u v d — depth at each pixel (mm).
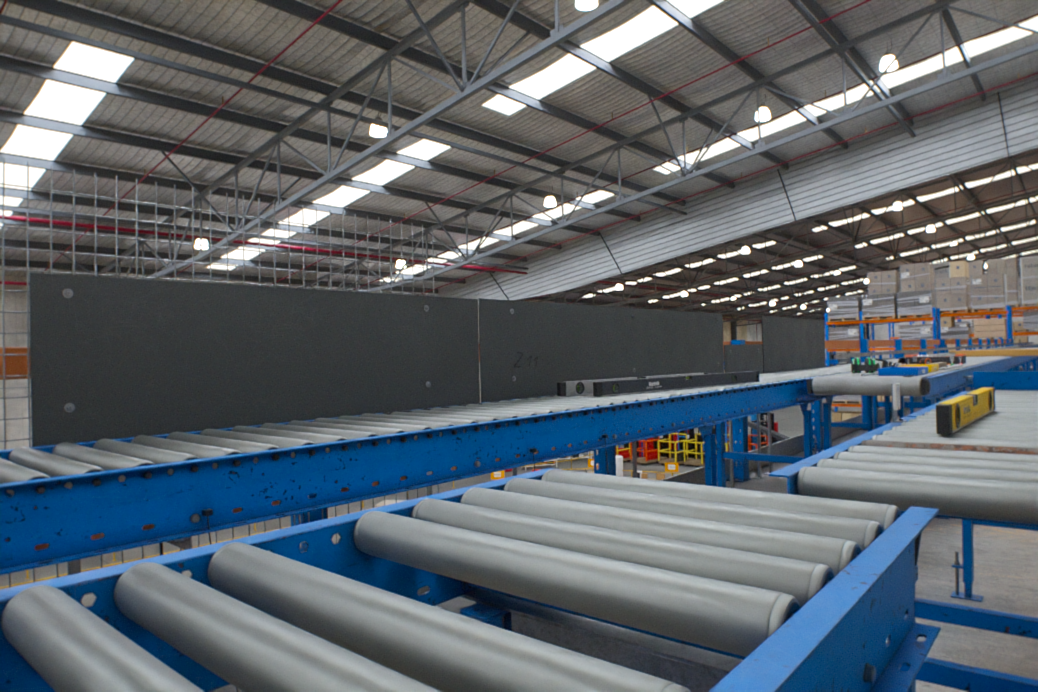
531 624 844
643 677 372
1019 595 2418
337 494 1526
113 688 379
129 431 1714
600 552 666
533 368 2945
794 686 465
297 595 553
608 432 2358
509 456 1967
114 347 1694
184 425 1822
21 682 536
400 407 2386
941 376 3809
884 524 732
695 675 701
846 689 560
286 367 2061
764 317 4974
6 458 1459
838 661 543
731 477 4499
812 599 499
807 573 547
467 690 423
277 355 2040
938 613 1573
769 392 3499
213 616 485
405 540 724
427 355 2490
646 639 762
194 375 1848
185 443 1486
